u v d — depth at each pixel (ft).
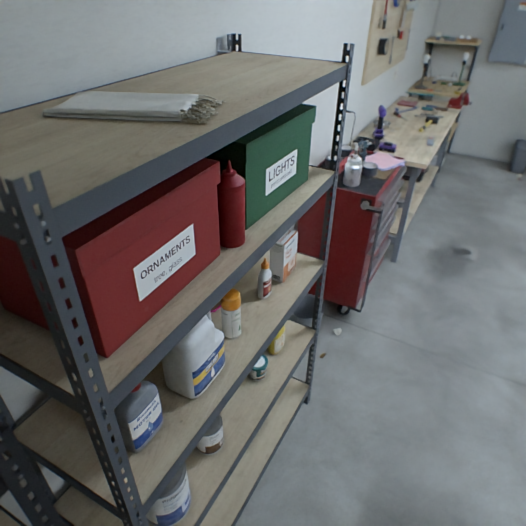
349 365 8.596
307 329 6.877
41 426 3.871
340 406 7.795
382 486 6.605
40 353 2.782
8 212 1.723
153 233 2.813
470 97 17.069
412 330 9.439
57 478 4.707
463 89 15.637
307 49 7.170
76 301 2.051
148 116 2.878
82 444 3.730
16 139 2.518
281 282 5.651
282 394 7.482
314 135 8.609
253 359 4.567
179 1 4.256
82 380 2.251
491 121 17.136
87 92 3.272
